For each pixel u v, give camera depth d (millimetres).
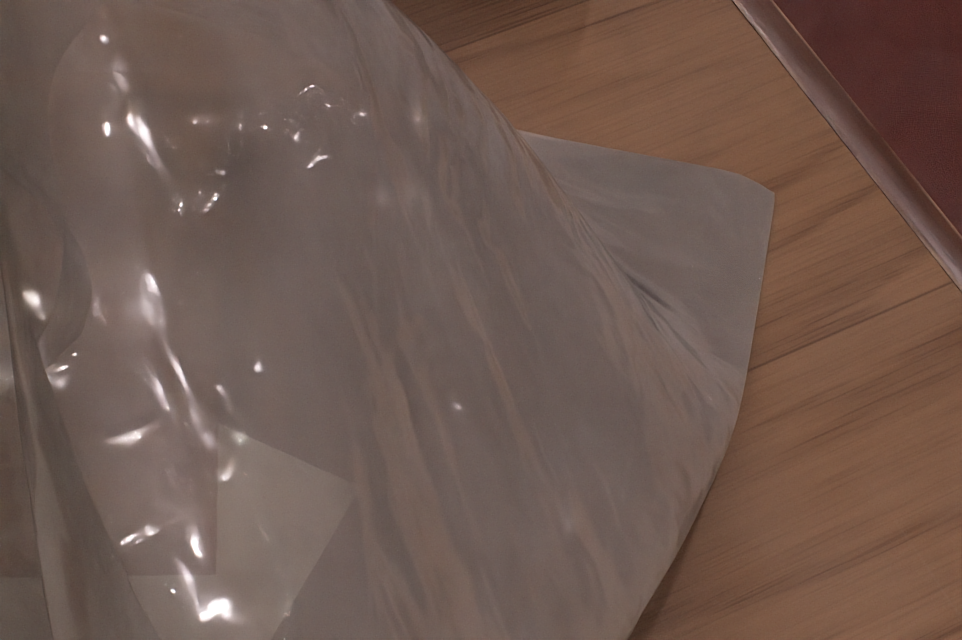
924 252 602
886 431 569
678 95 629
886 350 583
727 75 634
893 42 1035
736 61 638
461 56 633
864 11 1044
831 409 571
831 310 589
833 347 583
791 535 550
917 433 569
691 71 634
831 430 568
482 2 645
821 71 637
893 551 549
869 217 608
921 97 1018
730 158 617
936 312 591
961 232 978
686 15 647
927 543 550
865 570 545
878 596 541
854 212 609
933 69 1028
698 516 551
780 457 562
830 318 588
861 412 571
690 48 639
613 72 633
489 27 640
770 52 640
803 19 1039
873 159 619
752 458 562
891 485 559
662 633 532
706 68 635
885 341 585
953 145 1004
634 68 634
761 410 570
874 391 575
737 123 624
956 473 563
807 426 568
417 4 643
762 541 548
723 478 558
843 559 546
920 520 554
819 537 550
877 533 551
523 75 630
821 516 553
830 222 606
